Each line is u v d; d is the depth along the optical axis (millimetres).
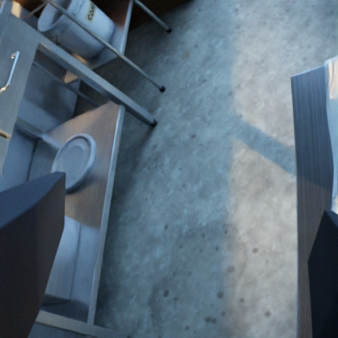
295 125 580
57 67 2655
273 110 1734
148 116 2102
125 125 2301
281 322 1374
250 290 1494
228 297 1537
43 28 2121
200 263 1673
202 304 1593
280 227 1518
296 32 1810
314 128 559
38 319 1431
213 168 1817
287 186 1563
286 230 1498
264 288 1463
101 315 1886
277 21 1905
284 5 1916
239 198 1677
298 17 1835
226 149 1812
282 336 1352
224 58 2029
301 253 505
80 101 2681
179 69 2204
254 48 1932
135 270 1866
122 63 2554
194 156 1910
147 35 2508
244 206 1649
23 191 63
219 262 1621
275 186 1596
